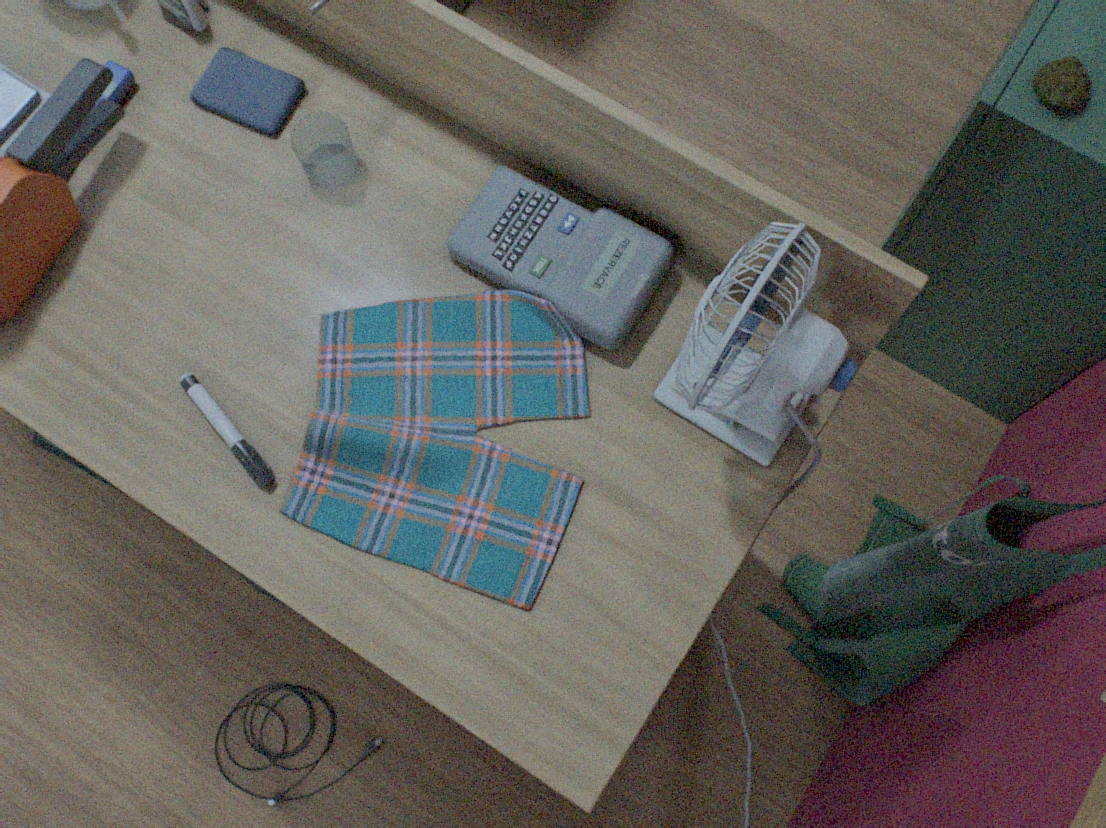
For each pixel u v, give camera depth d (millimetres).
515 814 1689
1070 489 1336
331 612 915
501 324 989
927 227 1518
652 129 872
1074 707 959
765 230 805
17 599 1794
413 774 1708
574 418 965
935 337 1765
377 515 936
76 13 1097
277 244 1018
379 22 973
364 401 967
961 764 1135
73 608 1789
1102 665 955
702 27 2126
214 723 1733
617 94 2081
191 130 1056
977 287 1573
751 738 1722
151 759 1717
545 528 932
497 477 945
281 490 947
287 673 1756
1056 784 904
